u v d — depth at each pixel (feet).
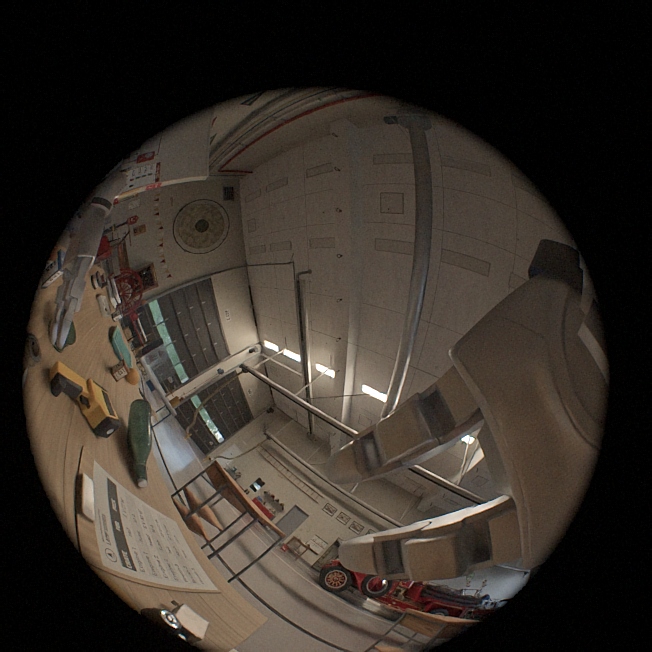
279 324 28.914
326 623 3.767
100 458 0.574
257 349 34.467
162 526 0.756
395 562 0.192
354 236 12.972
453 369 0.196
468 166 3.917
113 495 0.490
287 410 43.519
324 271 18.763
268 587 5.273
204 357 27.376
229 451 37.373
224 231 20.436
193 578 0.524
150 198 9.280
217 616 0.322
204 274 21.780
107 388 1.176
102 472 0.510
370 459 0.313
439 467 21.403
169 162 2.950
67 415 0.381
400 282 14.358
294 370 32.792
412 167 6.942
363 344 20.751
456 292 11.474
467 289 10.680
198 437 31.399
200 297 22.820
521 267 6.303
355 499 26.699
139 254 12.932
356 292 16.713
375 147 6.943
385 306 16.631
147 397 14.072
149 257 14.284
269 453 36.879
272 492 30.677
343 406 25.352
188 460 15.722
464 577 12.379
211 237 19.426
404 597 9.890
